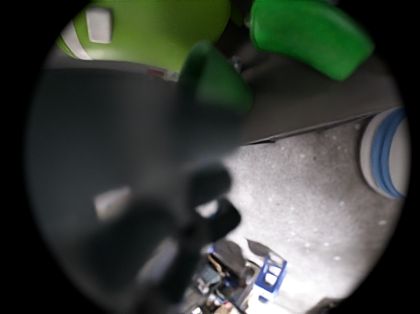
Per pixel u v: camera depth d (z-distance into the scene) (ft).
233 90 0.271
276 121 0.338
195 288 3.518
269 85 0.325
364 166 0.589
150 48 0.246
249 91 0.342
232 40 0.391
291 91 0.264
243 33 0.322
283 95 0.292
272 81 0.310
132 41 0.171
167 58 0.344
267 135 0.378
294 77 0.238
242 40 0.345
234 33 0.362
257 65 0.337
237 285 3.279
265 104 0.360
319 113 0.206
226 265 5.010
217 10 0.167
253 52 0.328
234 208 0.168
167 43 0.251
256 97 0.385
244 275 2.602
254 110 0.406
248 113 0.434
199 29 0.229
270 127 0.362
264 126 0.382
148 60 0.326
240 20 0.263
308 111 0.235
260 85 0.356
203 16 0.178
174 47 0.284
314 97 0.206
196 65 0.292
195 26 0.211
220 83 0.223
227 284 3.761
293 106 0.273
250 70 0.372
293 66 0.225
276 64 0.272
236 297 1.832
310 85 0.204
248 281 2.248
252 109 0.413
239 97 0.314
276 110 0.329
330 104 0.168
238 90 0.286
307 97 0.225
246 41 0.330
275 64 0.275
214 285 3.749
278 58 0.256
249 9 0.216
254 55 0.330
